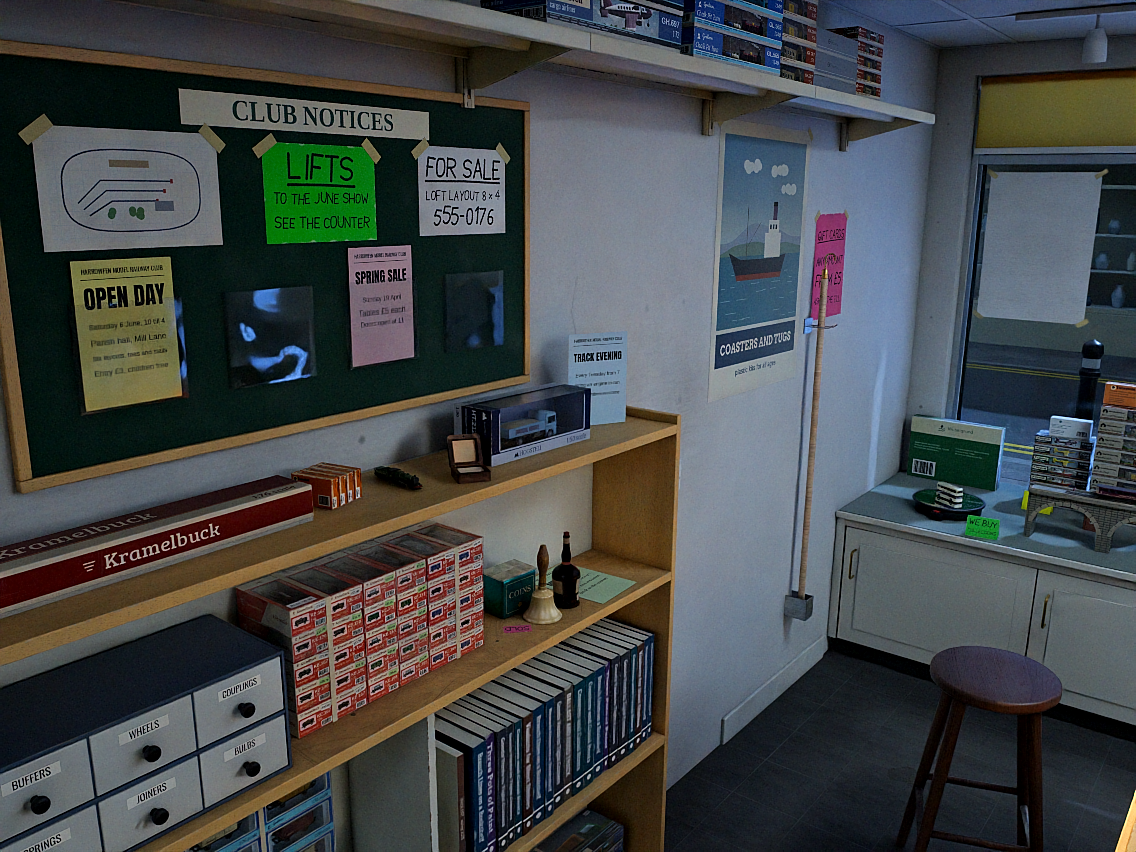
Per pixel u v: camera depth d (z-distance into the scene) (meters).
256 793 1.395
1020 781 2.504
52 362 1.288
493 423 1.795
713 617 3.023
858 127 3.182
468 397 1.973
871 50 2.938
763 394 3.057
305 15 1.471
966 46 3.774
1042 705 2.211
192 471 1.498
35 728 1.194
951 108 3.871
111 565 1.242
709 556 2.936
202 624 1.495
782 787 2.976
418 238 1.777
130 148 1.325
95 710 1.239
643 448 2.239
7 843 1.126
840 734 3.276
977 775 3.039
